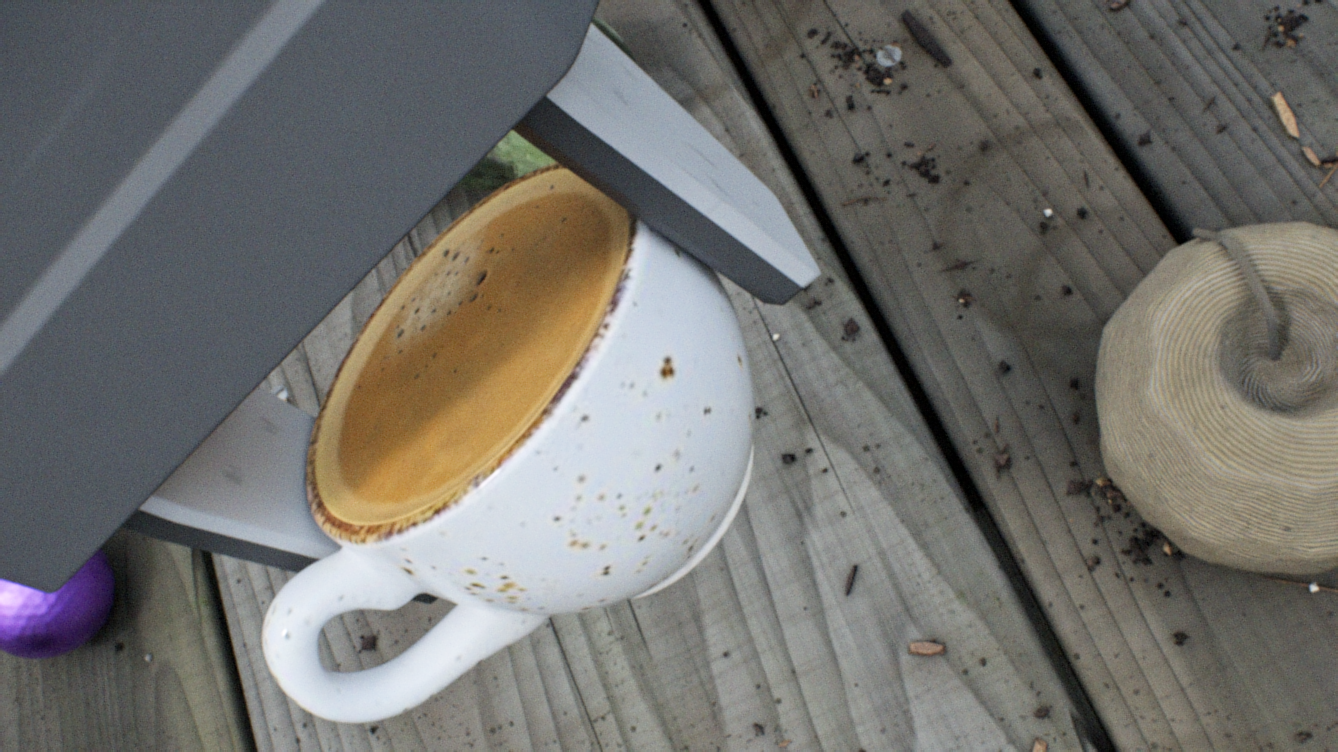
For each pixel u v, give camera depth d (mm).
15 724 390
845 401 328
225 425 169
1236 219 308
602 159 135
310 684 160
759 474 330
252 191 111
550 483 143
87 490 130
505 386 153
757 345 342
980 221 331
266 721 358
